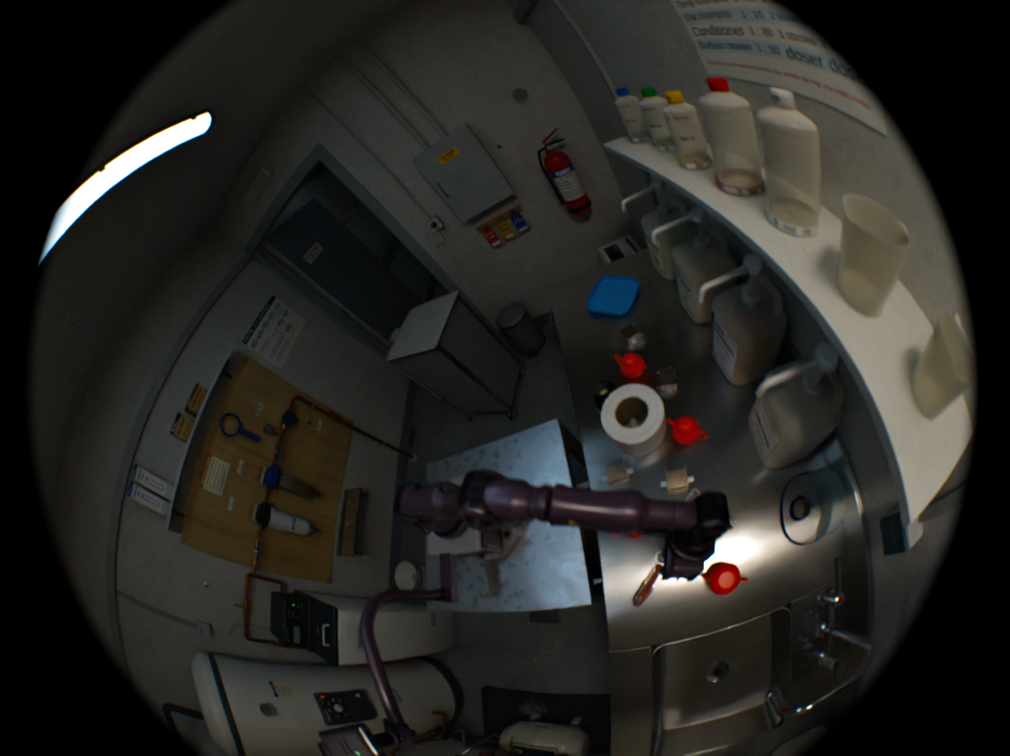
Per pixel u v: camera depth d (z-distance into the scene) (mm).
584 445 782
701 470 575
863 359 131
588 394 853
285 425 1508
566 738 635
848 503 272
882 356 111
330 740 123
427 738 726
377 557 1834
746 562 409
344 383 2172
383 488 2161
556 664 1099
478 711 1064
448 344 1580
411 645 1175
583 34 435
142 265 575
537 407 2053
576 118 1114
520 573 706
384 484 2186
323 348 2073
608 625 503
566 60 719
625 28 276
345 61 671
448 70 866
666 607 460
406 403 2758
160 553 563
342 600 1203
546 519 326
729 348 538
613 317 939
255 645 769
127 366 638
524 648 1233
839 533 279
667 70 319
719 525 247
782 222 227
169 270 916
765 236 254
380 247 3137
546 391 2079
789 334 481
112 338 523
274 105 689
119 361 583
